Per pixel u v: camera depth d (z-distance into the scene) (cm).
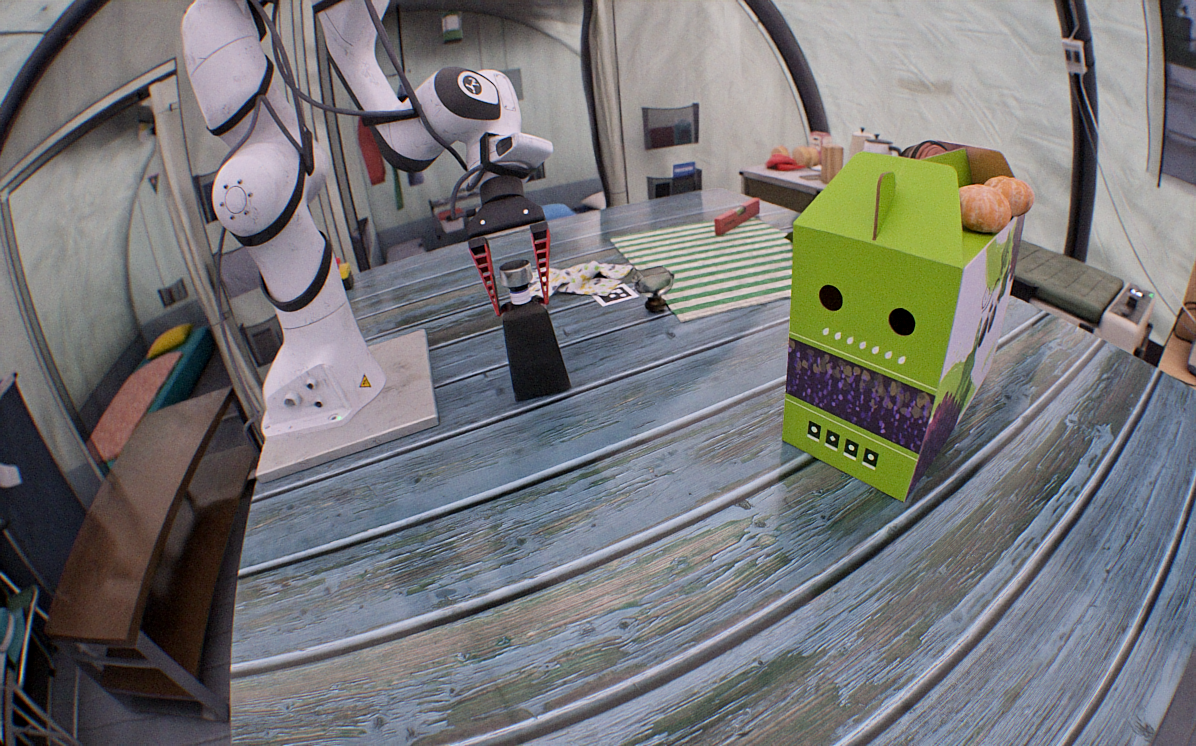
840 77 207.7
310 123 124.3
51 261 94.6
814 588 38.3
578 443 56.4
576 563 41.7
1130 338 96.3
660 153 205.8
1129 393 56.1
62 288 111.0
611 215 142.0
